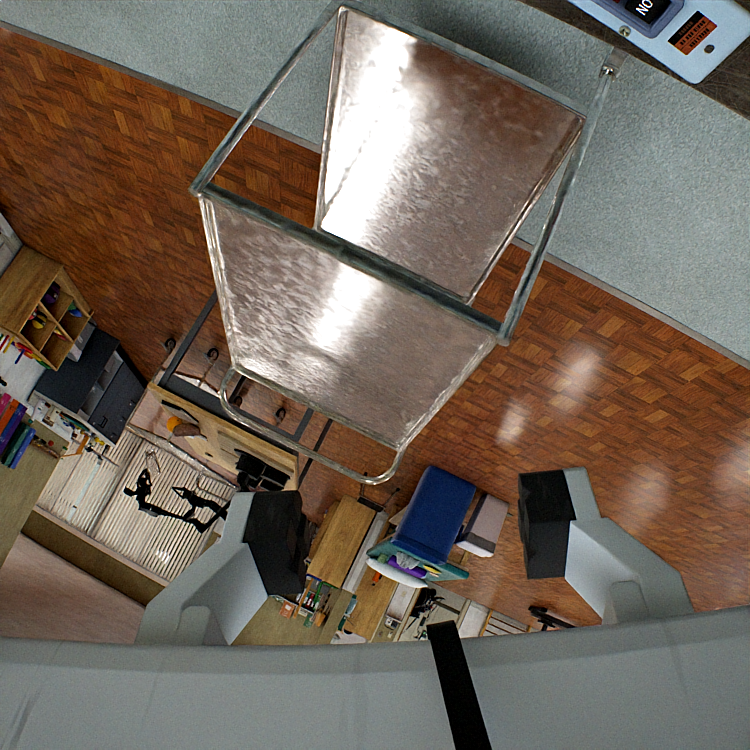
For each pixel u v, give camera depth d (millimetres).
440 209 1669
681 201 1564
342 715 88
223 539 132
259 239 1095
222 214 1070
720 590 4567
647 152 1480
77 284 4919
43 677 96
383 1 1423
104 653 101
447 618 17255
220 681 94
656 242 1745
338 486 7605
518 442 3661
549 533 127
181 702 92
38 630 6351
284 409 5421
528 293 1023
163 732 88
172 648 101
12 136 2970
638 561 113
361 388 1559
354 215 1874
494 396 3236
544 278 2160
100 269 4288
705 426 2522
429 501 4804
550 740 81
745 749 74
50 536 12427
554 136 1269
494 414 3448
